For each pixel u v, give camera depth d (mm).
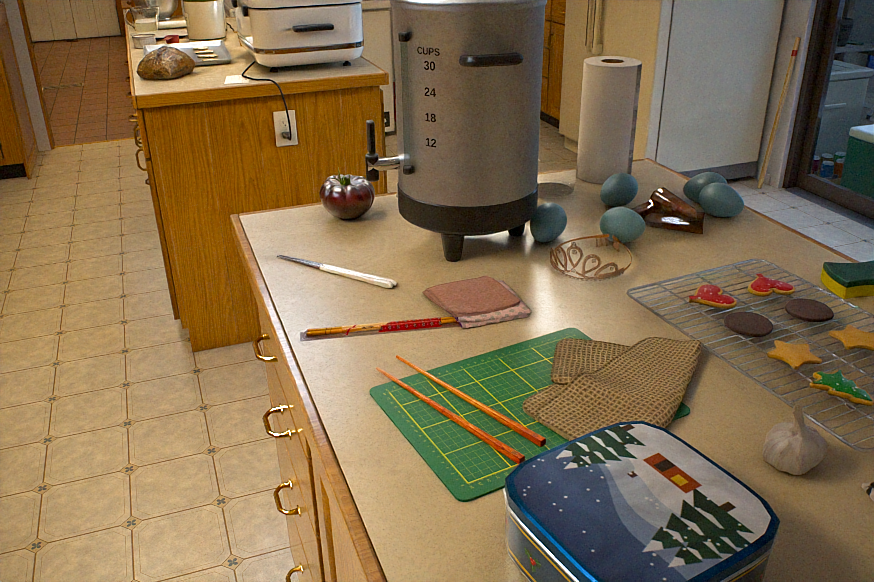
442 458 803
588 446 711
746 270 1155
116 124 5567
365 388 924
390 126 5144
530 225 1289
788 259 1231
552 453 703
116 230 3783
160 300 3119
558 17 4861
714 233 1328
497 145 1139
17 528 1990
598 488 660
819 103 3954
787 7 3927
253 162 2549
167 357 2732
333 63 2705
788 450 758
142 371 2653
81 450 2274
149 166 2467
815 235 3629
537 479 672
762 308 1088
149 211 4006
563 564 601
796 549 688
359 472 790
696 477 671
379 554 691
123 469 2197
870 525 712
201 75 2558
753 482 768
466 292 1116
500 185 1169
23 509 2053
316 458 844
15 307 3080
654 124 3931
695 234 1325
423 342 1017
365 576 672
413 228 1362
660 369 936
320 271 1212
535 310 1091
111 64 7614
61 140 5221
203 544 1939
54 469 2199
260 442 2302
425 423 857
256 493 2105
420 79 1114
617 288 1148
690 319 1063
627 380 916
